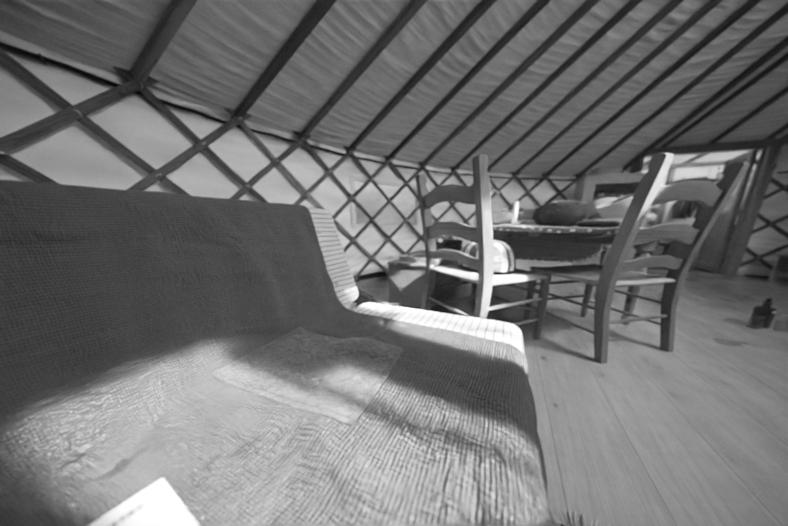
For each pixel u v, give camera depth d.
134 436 0.339
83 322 0.349
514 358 0.541
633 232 0.903
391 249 2.629
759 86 1.992
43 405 0.313
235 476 0.289
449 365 0.518
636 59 1.646
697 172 4.294
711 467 0.594
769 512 0.502
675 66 1.677
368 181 2.246
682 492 0.538
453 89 1.665
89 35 0.884
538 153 2.616
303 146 1.830
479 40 1.356
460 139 2.276
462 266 1.274
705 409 0.781
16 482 0.271
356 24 1.131
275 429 0.354
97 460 0.305
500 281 1.034
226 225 0.561
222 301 0.522
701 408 0.785
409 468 0.300
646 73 1.754
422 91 1.631
